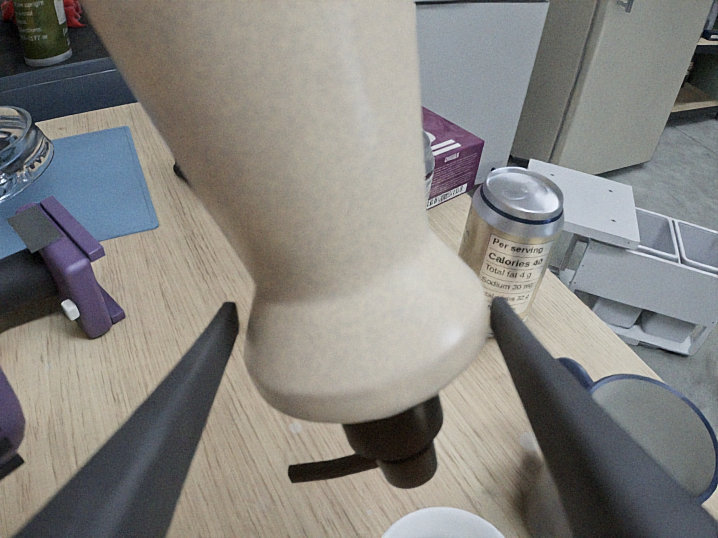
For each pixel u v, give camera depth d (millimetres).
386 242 118
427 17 1623
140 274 442
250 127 97
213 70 91
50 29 638
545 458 99
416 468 163
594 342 428
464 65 1814
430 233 136
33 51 646
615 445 81
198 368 110
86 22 801
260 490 315
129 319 405
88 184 529
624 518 67
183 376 106
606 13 1803
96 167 553
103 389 356
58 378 358
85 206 501
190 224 497
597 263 1553
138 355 381
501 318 133
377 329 120
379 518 308
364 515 309
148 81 97
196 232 489
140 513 75
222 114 96
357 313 120
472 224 373
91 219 487
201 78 92
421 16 1611
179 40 88
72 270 341
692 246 1658
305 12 87
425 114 573
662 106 2342
